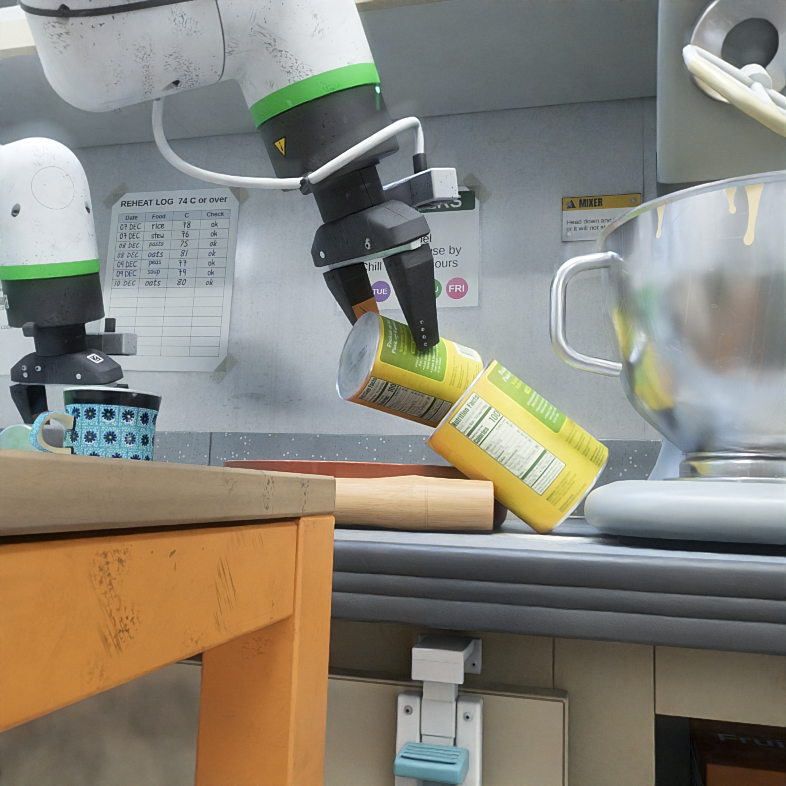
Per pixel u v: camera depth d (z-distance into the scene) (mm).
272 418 1098
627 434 974
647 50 912
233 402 1116
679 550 414
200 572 217
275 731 282
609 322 502
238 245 1147
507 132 1065
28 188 782
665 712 387
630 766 387
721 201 420
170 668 436
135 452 643
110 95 526
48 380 862
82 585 167
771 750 749
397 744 386
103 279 1199
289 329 1109
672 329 441
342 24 561
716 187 421
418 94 1031
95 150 1234
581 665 399
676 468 621
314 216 1122
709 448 464
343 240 620
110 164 1223
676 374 445
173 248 1171
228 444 1082
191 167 569
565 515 500
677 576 349
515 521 775
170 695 434
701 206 427
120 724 439
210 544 223
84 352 856
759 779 695
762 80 554
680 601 347
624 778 387
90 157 1234
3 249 801
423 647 385
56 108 1106
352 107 568
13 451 145
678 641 345
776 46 594
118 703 441
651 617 350
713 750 744
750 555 394
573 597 359
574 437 510
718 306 420
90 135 1189
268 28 546
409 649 422
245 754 284
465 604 371
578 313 1009
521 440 500
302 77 555
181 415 1134
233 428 1111
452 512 494
